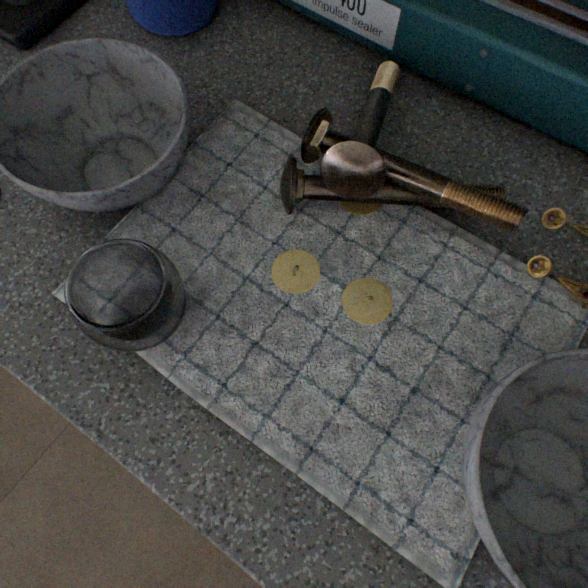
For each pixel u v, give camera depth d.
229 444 0.302
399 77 0.412
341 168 0.295
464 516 0.281
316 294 0.334
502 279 0.336
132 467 0.298
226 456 0.299
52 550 1.096
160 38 0.433
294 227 0.355
